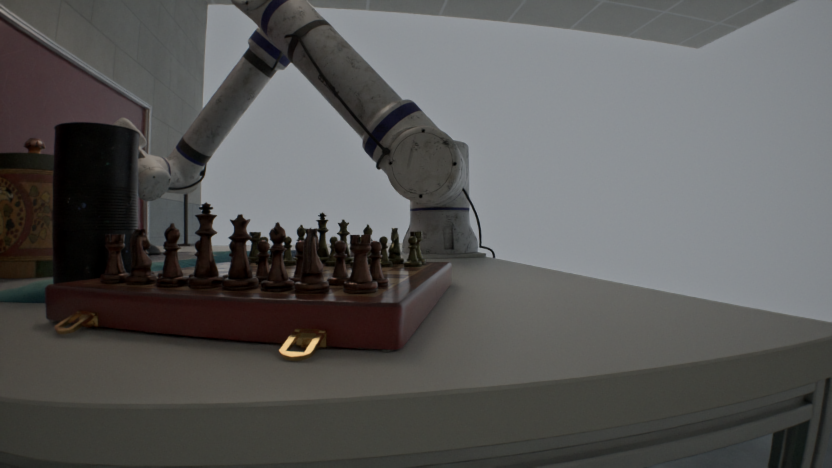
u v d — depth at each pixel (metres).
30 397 0.160
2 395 0.156
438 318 0.340
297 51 0.929
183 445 0.168
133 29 1.925
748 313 0.322
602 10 3.255
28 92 1.069
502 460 0.211
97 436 0.161
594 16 3.362
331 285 0.322
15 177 0.567
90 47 1.561
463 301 0.417
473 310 0.372
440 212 1.018
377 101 0.887
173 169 1.143
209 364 0.223
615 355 0.233
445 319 0.336
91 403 0.162
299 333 0.252
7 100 0.979
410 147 0.844
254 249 0.546
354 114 0.855
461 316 0.347
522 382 0.197
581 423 0.200
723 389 0.216
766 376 0.222
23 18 1.123
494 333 0.290
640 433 0.217
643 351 0.238
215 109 1.138
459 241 1.008
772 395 0.235
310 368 0.220
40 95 1.127
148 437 0.165
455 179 0.832
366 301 0.254
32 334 0.264
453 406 0.188
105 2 1.641
